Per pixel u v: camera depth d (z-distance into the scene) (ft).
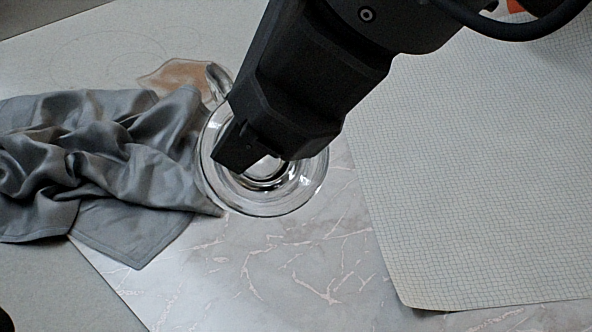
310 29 1.356
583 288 2.657
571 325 2.558
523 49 3.565
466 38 3.615
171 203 2.846
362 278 2.673
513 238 2.801
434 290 2.638
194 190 2.860
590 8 3.533
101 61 3.480
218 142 1.634
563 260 2.737
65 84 3.368
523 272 2.698
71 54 3.511
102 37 3.601
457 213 2.879
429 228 2.827
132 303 2.593
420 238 2.794
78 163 2.924
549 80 3.415
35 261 2.717
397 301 2.610
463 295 2.628
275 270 2.691
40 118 3.106
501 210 2.892
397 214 2.871
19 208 2.870
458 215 2.872
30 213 2.853
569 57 3.537
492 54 3.538
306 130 1.427
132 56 3.509
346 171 3.023
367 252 2.750
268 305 2.592
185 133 3.157
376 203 2.907
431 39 1.343
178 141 3.096
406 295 2.592
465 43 3.592
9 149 2.927
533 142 3.145
